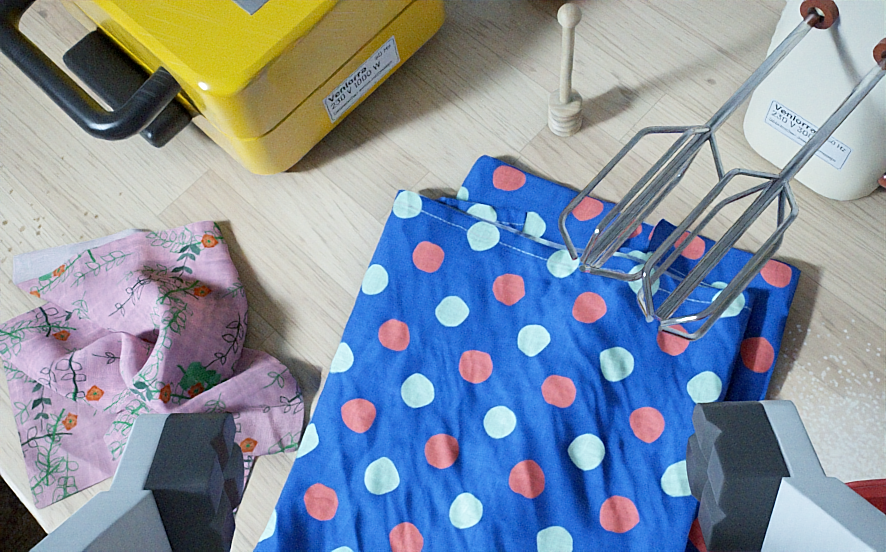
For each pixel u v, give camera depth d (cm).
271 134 52.9
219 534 14.0
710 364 48.4
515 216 54.1
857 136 46.8
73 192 59.2
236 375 52.6
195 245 55.6
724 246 37.8
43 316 55.3
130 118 50.8
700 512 14.6
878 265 51.2
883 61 40.3
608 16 59.8
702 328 38.2
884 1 39.2
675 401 48.3
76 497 51.3
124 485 13.4
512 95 58.3
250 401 50.4
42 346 52.9
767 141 52.7
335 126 57.5
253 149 53.6
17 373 54.4
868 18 40.5
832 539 12.6
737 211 53.4
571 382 48.6
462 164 56.7
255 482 50.5
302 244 55.8
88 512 13.0
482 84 58.8
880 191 52.9
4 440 53.1
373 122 58.6
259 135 52.4
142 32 50.3
